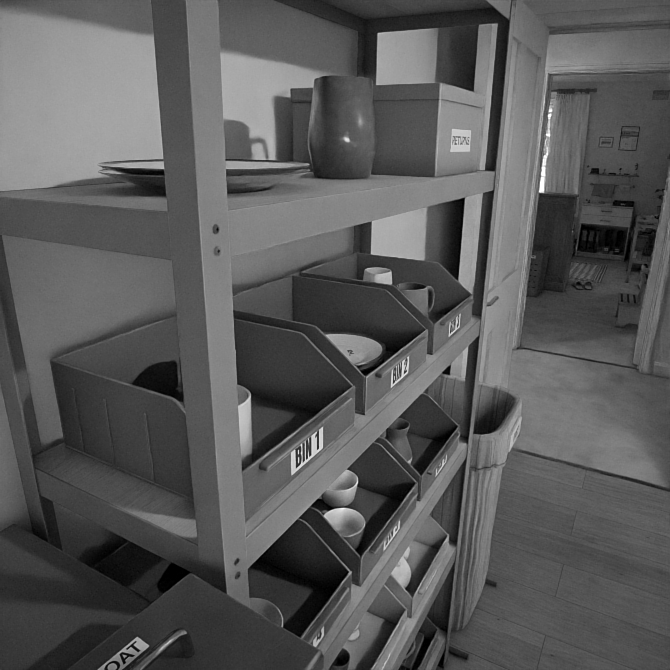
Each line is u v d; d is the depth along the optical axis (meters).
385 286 1.092
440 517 1.637
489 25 1.561
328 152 0.851
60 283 0.738
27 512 0.751
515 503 2.476
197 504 0.538
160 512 0.616
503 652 1.739
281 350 0.837
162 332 0.858
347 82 0.818
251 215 0.493
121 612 0.580
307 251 1.270
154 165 0.738
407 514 1.124
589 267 7.249
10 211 0.561
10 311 0.660
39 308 0.717
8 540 0.680
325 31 1.178
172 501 0.636
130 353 0.809
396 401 0.903
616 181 7.758
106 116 0.753
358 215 0.673
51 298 0.730
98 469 0.694
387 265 1.361
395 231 1.691
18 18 0.627
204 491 0.527
